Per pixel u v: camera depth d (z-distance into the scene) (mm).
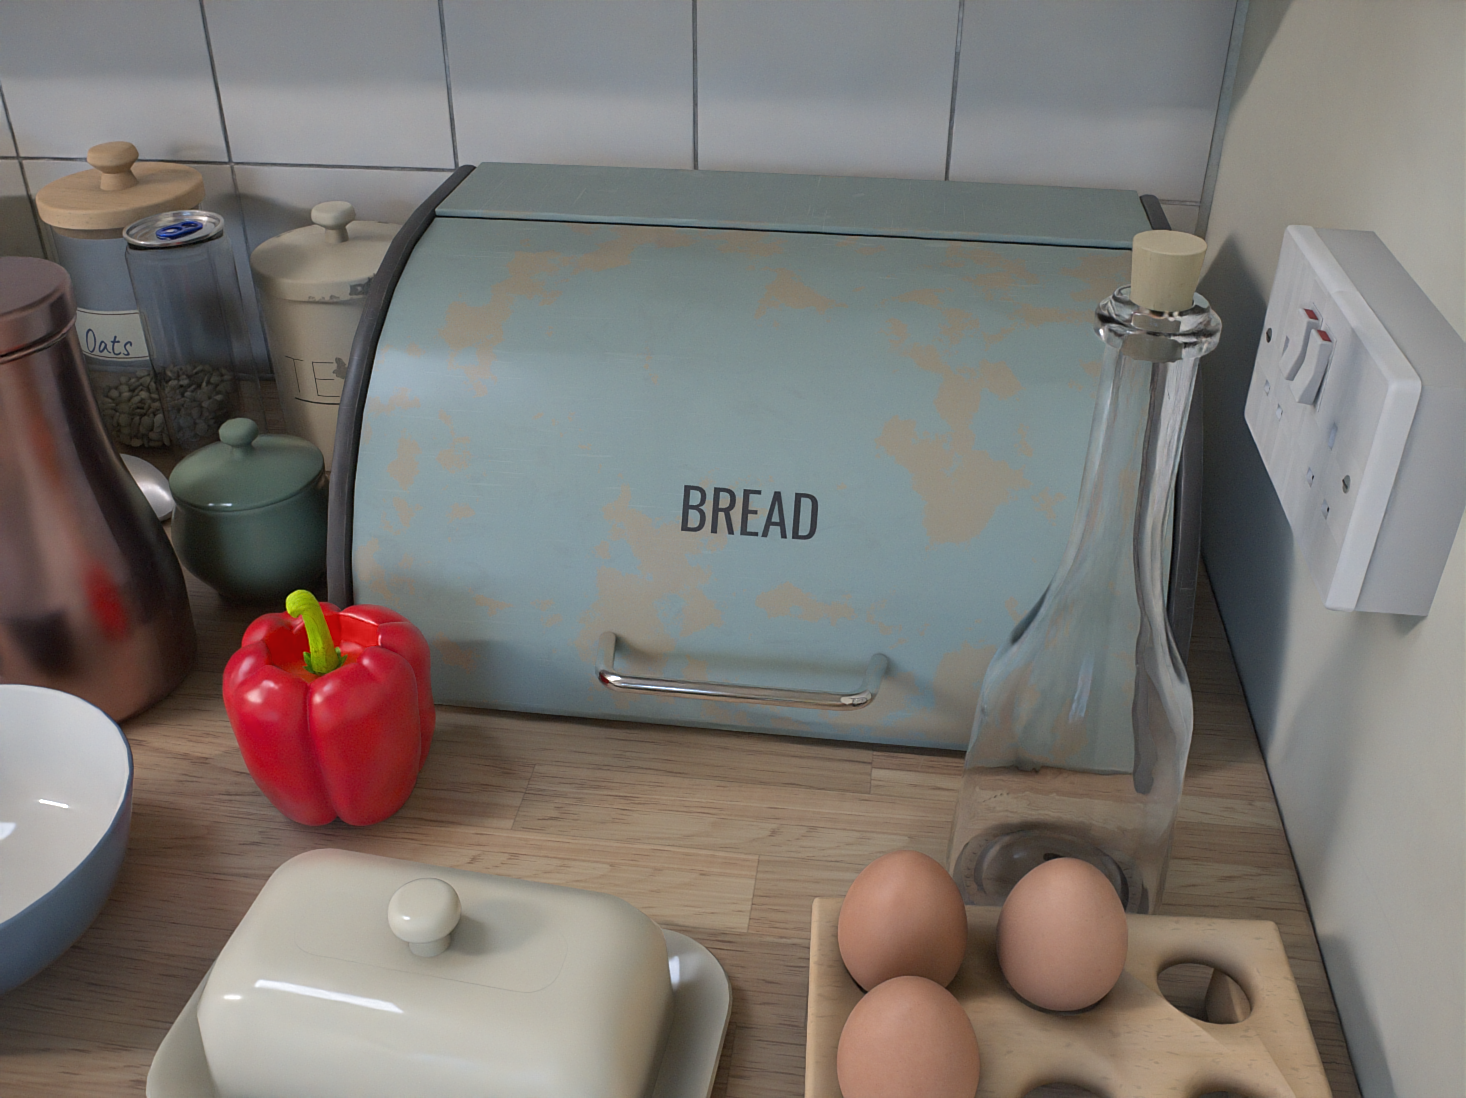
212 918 516
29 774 544
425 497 590
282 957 424
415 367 602
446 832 557
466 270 630
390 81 803
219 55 808
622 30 769
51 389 545
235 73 813
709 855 547
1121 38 736
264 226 866
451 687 613
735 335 597
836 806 571
